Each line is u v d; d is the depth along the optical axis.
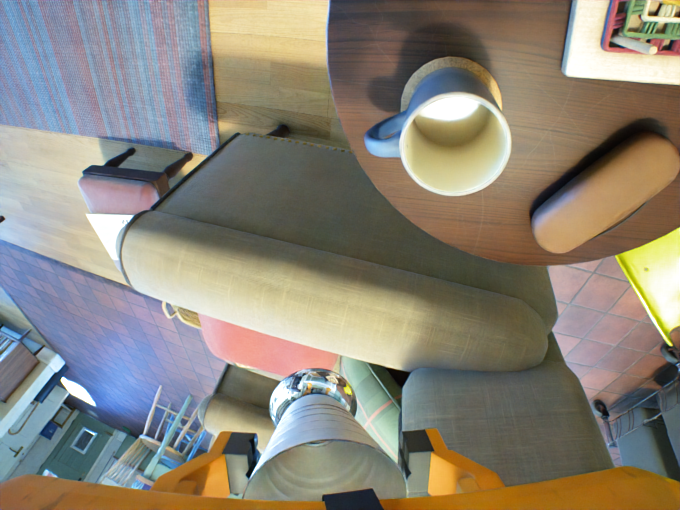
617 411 1.443
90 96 1.042
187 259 0.468
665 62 0.216
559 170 0.315
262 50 0.838
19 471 4.371
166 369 2.435
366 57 0.299
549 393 0.384
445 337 0.421
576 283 1.045
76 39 0.911
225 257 0.463
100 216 1.014
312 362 0.746
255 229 0.524
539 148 0.308
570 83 0.263
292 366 0.773
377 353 0.456
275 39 0.812
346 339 0.452
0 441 3.698
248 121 0.984
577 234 0.312
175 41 0.862
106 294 1.937
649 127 0.261
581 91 0.264
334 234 0.527
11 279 2.323
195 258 0.466
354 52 0.299
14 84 1.080
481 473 0.095
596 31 0.220
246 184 0.609
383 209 0.584
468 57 0.276
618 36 0.209
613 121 0.270
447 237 0.404
